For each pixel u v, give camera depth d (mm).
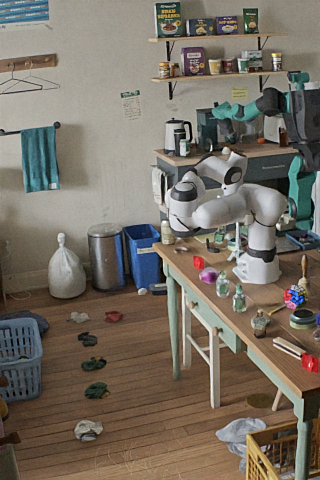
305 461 2038
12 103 4317
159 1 4419
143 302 4389
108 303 4405
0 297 4545
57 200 4614
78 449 2862
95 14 4311
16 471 1162
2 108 4305
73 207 4666
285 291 2420
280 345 2128
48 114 4417
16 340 3658
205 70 4673
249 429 2737
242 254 2925
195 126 4775
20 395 3260
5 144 4383
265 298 2529
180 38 4333
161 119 4679
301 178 3979
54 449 2866
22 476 2677
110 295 4531
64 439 2940
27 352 3684
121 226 4821
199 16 4539
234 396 3220
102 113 4534
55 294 4490
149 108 4628
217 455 2768
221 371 3466
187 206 2483
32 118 4390
